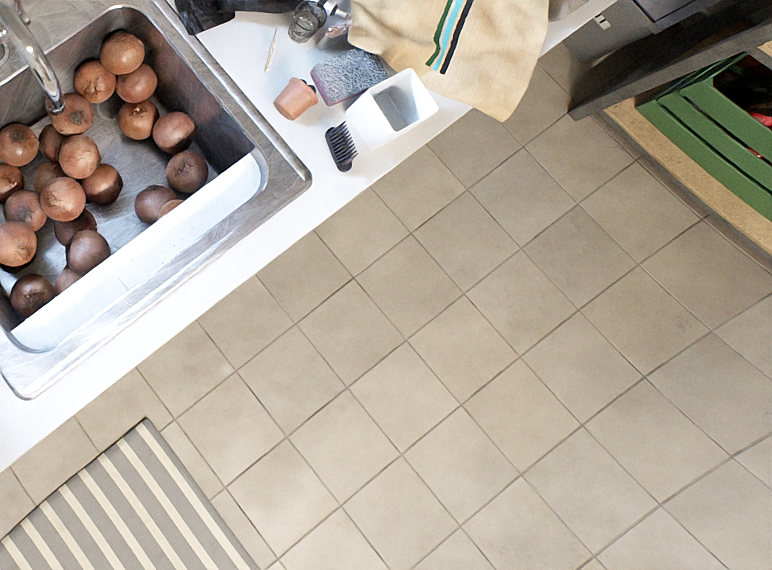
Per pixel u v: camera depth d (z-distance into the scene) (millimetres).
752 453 1904
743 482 1891
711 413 1921
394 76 1045
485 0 1159
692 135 1884
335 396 1922
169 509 1855
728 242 2013
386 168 1119
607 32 1974
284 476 1878
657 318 1968
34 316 1109
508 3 1166
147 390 1922
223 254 1090
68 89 1342
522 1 1166
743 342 1958
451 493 1872
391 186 2042
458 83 1139
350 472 1881
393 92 1122
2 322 1091
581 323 1964
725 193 1917
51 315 1109
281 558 1838
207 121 1235
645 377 1937
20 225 1188
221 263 1087
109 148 1352
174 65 1204
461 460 1889
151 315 1070
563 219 2023
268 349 1946
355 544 1845
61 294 1116
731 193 1917
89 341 1059
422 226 2018
